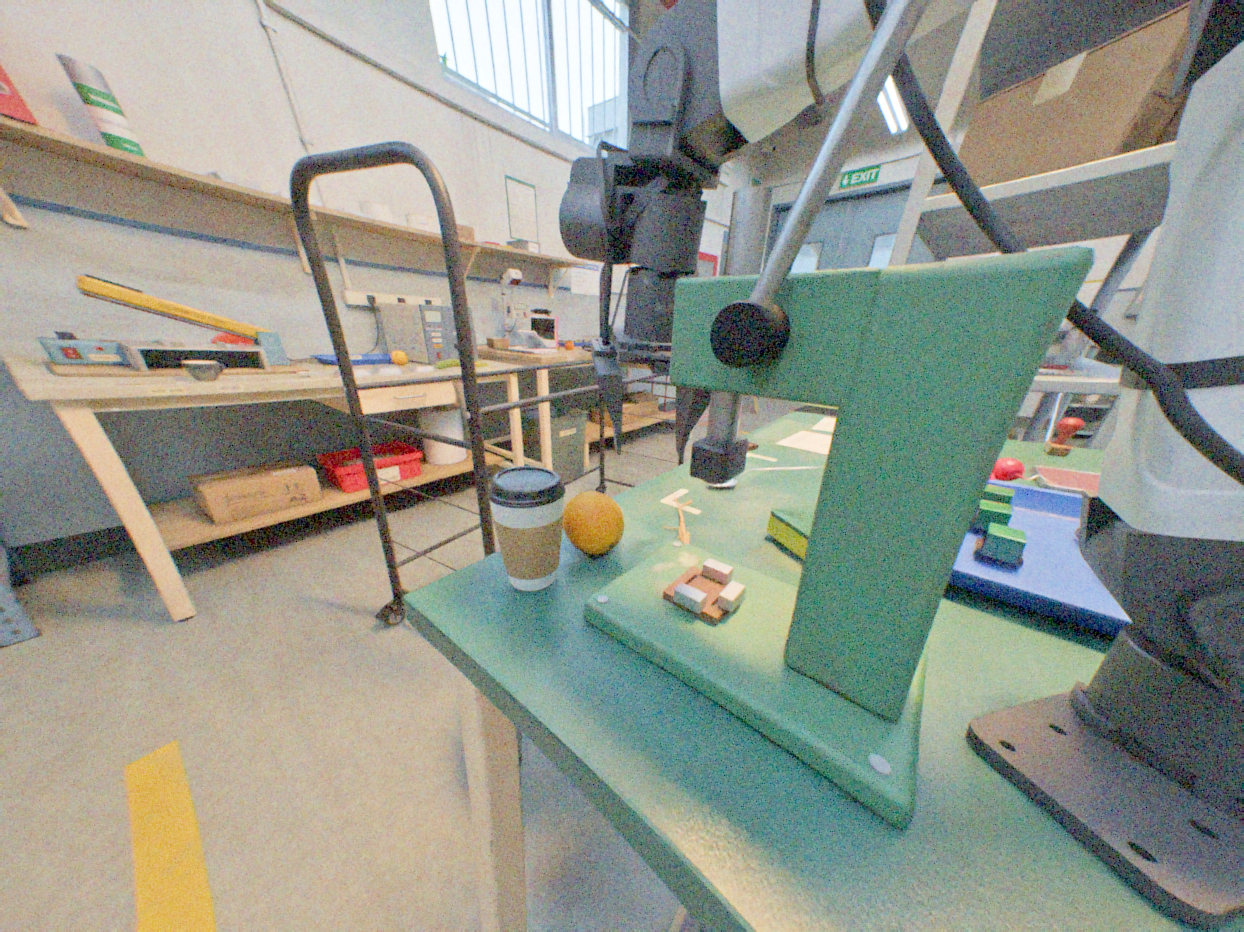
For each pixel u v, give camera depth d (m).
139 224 1.607
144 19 1.570
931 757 0.248
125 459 1.699
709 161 0.317
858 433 0.208
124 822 0.917
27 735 1.099
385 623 1.380
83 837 0.905
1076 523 0.538
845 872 0.198
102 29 1.525
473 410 0.872
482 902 0.510
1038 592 0.353
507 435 2.981
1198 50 0.211
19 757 1.055
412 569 1.664
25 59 1.455
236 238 1.762
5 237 1.468
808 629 0.255
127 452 1.697
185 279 1.694
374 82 1.989
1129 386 0.222
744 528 0.498
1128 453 0.224
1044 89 0.958
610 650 0.310
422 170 0.733
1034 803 0.234
